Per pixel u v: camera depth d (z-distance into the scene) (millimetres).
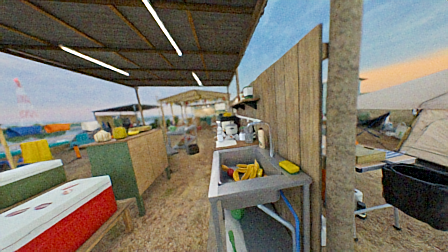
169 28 1567
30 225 632
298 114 641
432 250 838
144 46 1973
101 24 1472
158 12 1319
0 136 2436
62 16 1343
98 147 1242
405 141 2148
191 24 1455
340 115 444
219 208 1395
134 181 1331
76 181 1047
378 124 3169
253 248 830
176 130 3537
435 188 612
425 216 654
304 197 618
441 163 1656
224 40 1872
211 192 566
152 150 1722
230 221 1050
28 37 1619
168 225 1253
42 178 1642
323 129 3901
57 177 1789
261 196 658
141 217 1393
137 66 2785
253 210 1137
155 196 1741
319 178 558
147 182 1531
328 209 542
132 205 1607
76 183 1010
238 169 1012
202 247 1013
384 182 810
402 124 4144
